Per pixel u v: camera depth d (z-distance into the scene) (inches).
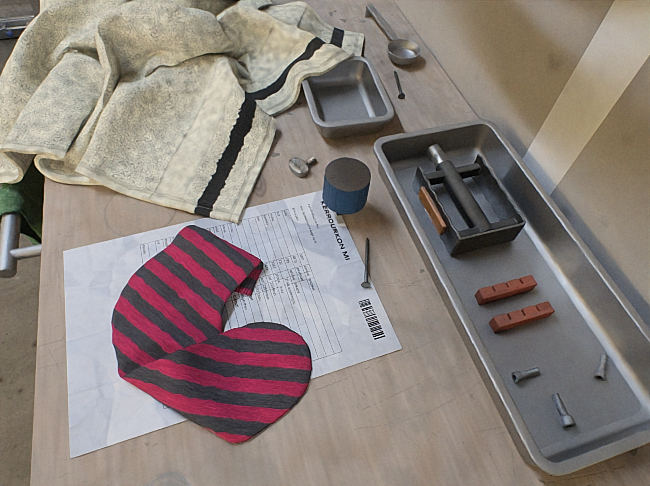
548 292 14.67
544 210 15.37
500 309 14.24
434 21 21.39
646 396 12.77
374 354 13.30
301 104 19.55
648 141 12.36
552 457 11.65
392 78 20.89
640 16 11.77
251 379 12.63
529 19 15.56
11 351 48.50
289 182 16.99
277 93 19.56
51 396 12.25
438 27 21.18
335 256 15.17
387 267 15.07
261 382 12.59
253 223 15.79
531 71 16.02
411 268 15.09
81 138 16.50
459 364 13.29
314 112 17.64
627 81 12.53
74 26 19.30
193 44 17.75
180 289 14.07
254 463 11.55
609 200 14.03
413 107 19.78
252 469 11.47
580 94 14.16
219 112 17.39
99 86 18.49
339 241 15.53
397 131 18.86
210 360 12.56
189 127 17.65
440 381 12.97
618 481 11.71
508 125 17.88
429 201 15.52
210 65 18.50
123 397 12.28
